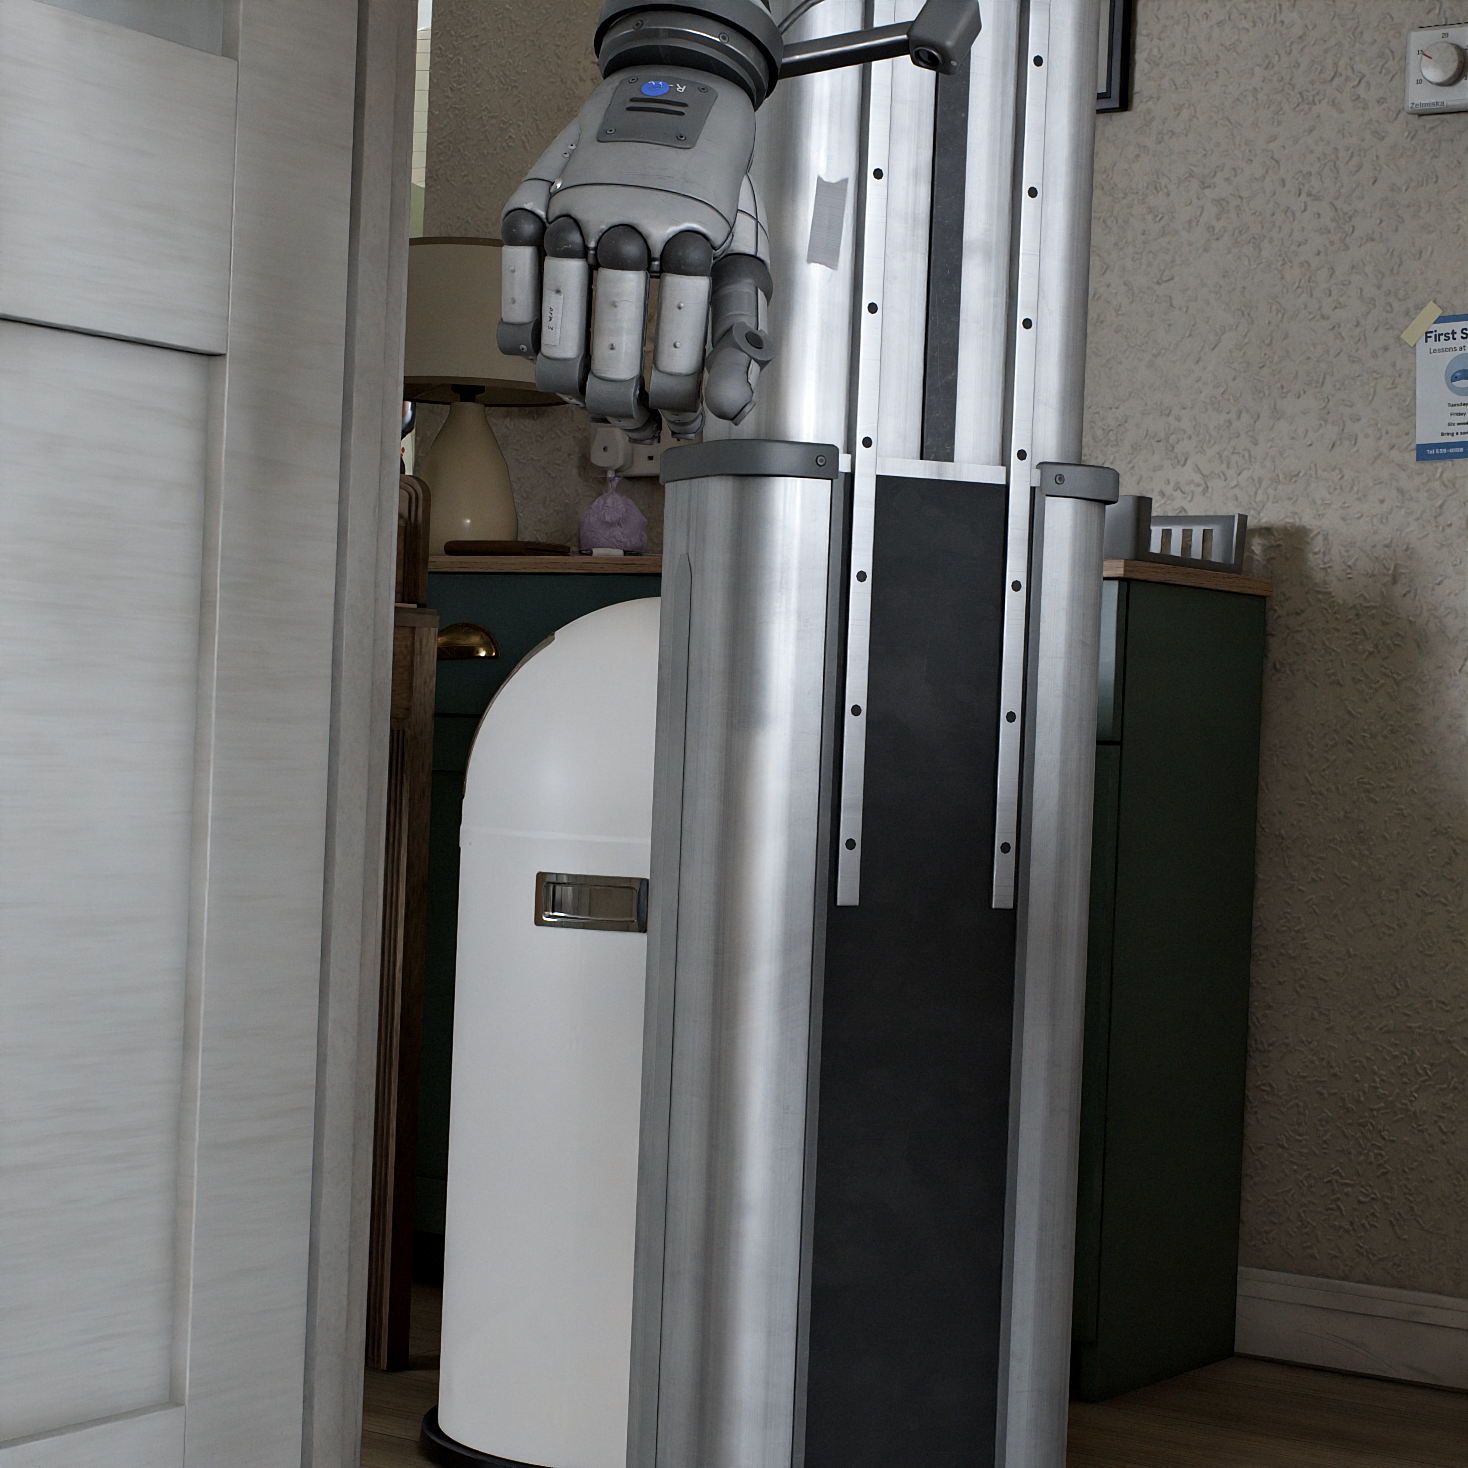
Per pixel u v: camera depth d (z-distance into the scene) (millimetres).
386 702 1998
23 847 1686
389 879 3021
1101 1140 2994
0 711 1668
